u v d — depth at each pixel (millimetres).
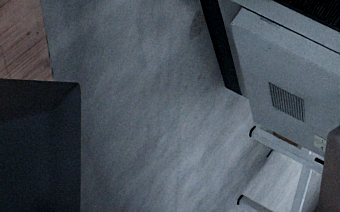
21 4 485
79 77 2200
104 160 2602
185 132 3182
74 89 104
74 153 107
